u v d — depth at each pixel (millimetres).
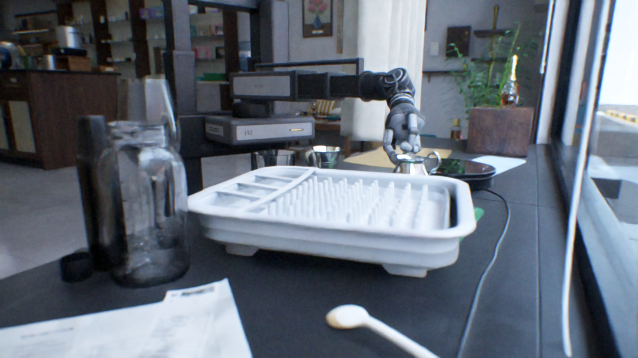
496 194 848
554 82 1672
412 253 438
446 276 487
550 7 2754
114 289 447
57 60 4029
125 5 6475
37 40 7591
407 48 1633
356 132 1566
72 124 3983
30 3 7559
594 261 447
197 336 362
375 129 1560
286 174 743
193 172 1579
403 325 385
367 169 1138
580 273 499
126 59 6441
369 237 447
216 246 572
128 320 387
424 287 460
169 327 375
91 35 6980
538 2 3324
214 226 504
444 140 1821
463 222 451
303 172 752
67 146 3966
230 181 631
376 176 714
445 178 681
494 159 1304
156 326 376
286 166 764
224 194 579
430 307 417
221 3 1515
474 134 1432
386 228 430
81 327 375
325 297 435
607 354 322
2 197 2881
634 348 295
